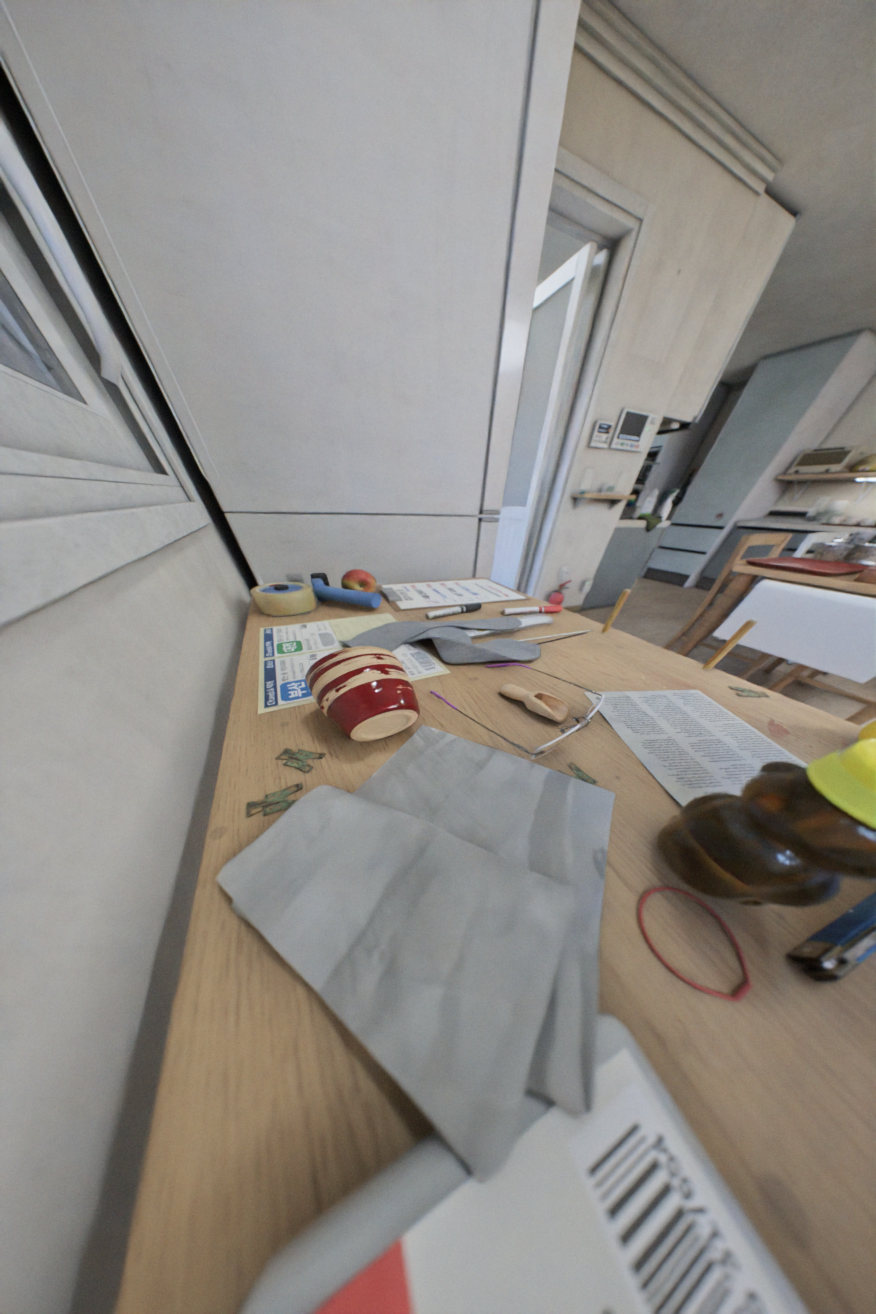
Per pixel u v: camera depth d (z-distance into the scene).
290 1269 0.075
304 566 0.720
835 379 2.159
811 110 0.912
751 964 0.143
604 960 0.142
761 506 2.888
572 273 1.170
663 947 0.147
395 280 0.474
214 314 0.430
